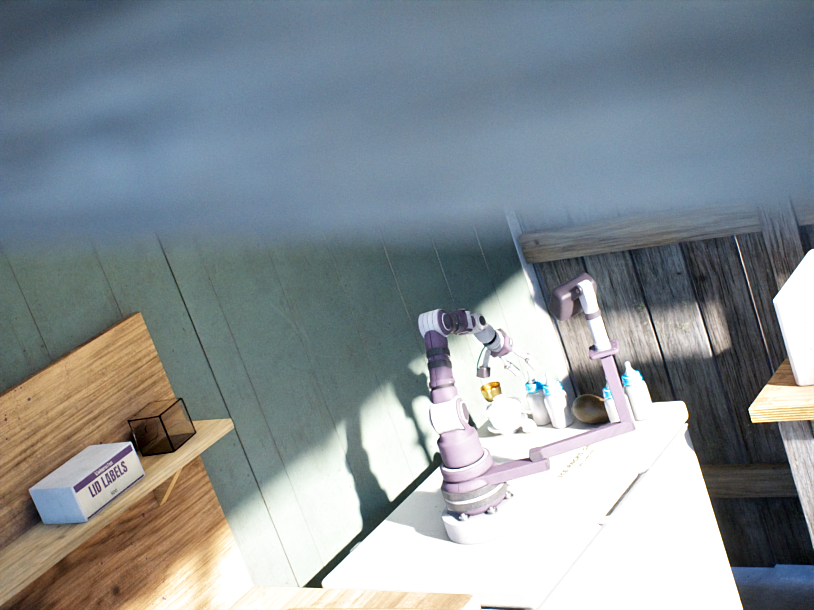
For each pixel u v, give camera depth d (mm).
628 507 2760
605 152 186
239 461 2843
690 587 3033
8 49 243
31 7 235
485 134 196
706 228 3436
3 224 264
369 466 3170
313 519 3000
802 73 167
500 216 200
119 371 2578
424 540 2866
